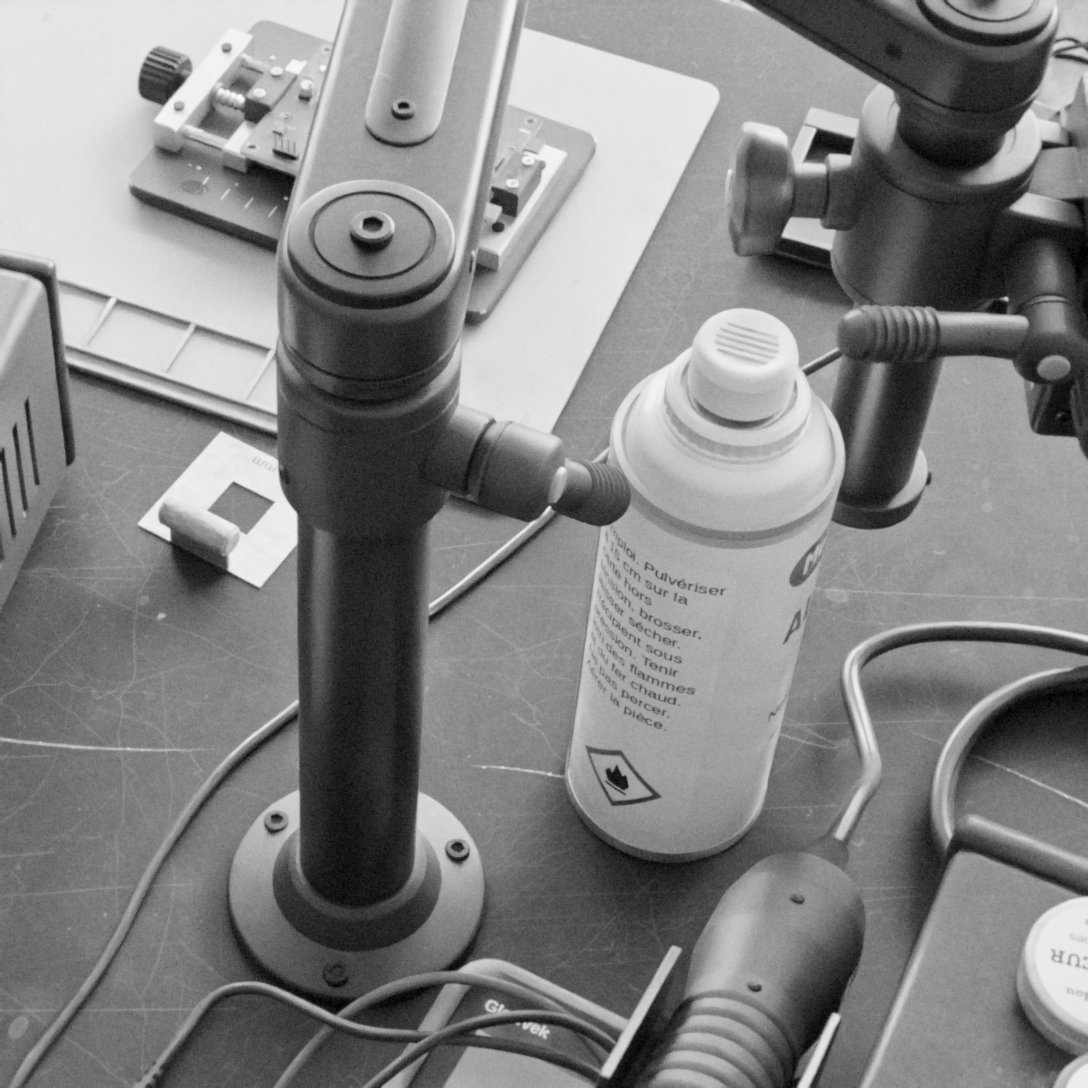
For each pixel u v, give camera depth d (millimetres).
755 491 696
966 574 910
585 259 990
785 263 1000
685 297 985
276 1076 775
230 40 1026
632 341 969
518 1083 734
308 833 768
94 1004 786
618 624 751
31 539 875
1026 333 729
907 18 706
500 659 875
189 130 1000
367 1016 789
